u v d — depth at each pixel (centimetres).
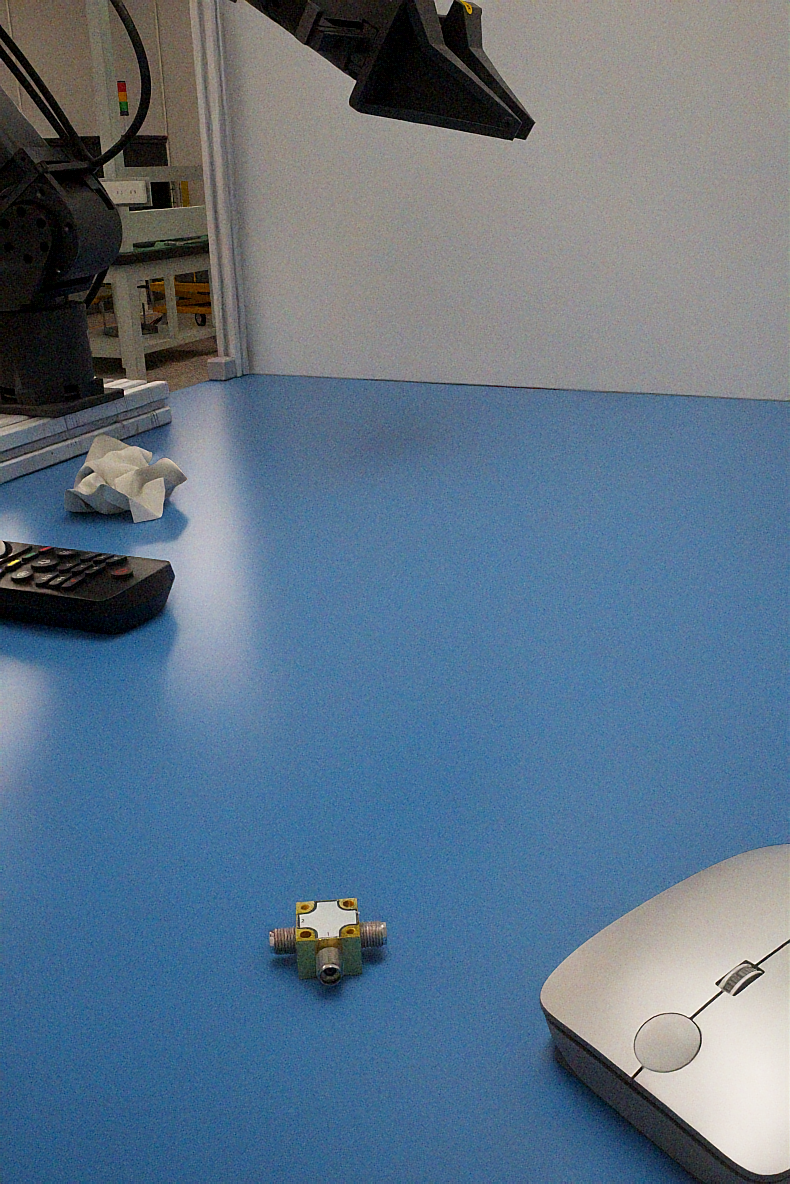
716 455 69.1
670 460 68.3
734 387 84.7
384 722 37.4
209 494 64.2
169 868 29.9
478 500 61.5
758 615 45.0
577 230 85.6
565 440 73.9
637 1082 20.6
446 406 85.4
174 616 46.8
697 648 42.2
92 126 952.2
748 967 22.3
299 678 40.8
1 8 951.5
